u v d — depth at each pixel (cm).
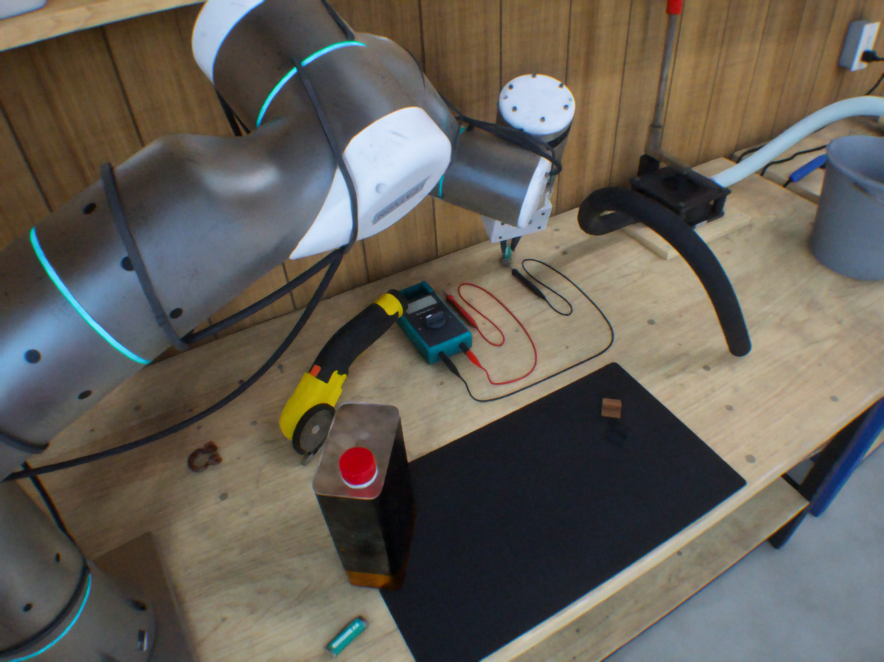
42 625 45.9
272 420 83.5
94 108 69.1
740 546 131.7
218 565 67.1
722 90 125.3
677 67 114.5
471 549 67.3
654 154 114.8
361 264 103.9
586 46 100.8
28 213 71.7
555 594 62.7
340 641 58.8
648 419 80.1
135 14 52.6
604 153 118.2
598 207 84.4
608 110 112.0
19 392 29.3
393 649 59.3
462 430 80.7
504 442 78.6
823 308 95.5
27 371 29.2
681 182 111.4
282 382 89.1
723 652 135.9
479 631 60.2
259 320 99.8
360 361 91.7
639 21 103.3
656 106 109.7
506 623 60.7
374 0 78.8
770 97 135.5
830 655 132.3
